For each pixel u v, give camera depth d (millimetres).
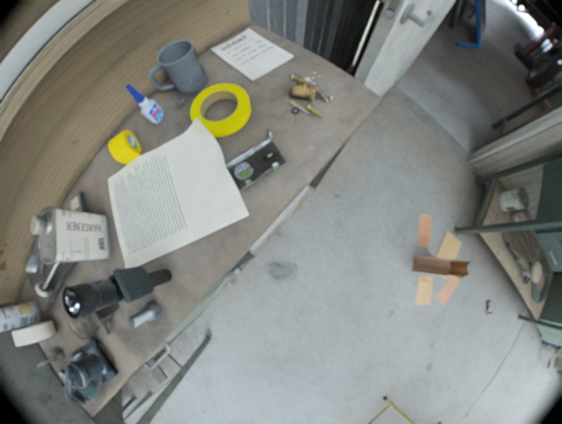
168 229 316
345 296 1125
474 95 1444
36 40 92
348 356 1050
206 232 315
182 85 334
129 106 342
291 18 569
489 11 2089
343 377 1021
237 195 326
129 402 866
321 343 1070
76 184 332
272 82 370
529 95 1549
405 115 1354
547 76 1153
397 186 1248
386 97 1382
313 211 1216
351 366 1036
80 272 298
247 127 350
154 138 348
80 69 200
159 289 298
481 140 1340
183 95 366
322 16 668
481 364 975
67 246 210
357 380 1013
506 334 1010
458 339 1039
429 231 1191
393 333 1072
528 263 921
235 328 1087
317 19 666
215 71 378
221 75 375
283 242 1183
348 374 1024
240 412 964
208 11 305
